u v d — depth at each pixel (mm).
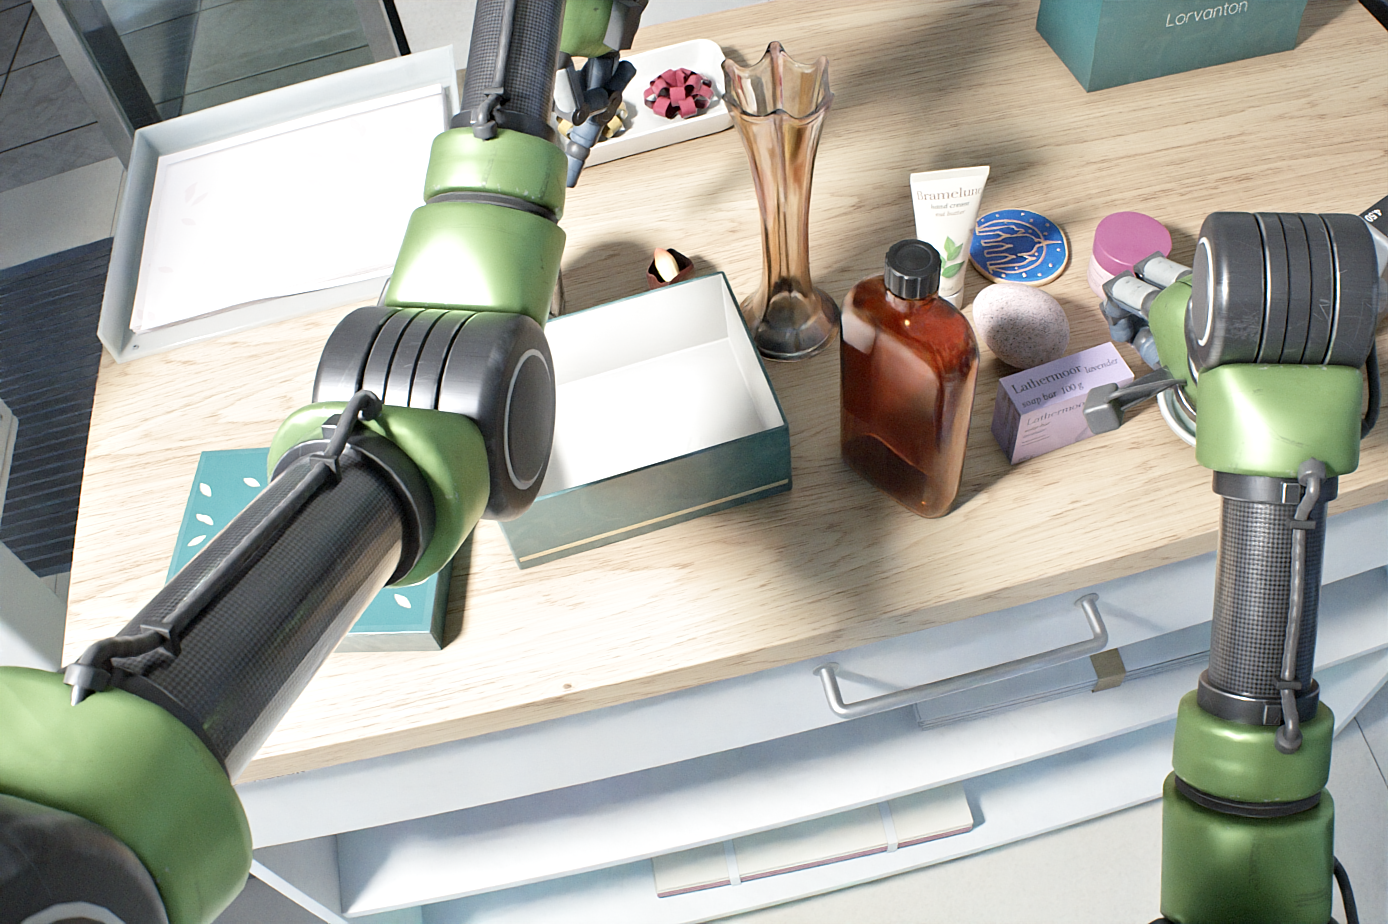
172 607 366
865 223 956
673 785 1184
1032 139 996
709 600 766
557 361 861
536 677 747
